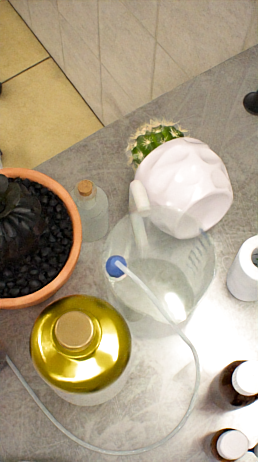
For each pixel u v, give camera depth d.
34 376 0.586
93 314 0.451
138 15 1.092
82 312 0.450
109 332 0.476
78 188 0.555
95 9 1.262
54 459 0.557
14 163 1.667
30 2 1.665
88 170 0.665
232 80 0.709
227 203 0.597
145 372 0.589
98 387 0.469
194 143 0.589
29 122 1.713
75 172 0.664
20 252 0.497
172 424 0.571
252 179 0.663
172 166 0.565
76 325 0.433
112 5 1.169
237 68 0.716
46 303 0.612
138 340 0.600
